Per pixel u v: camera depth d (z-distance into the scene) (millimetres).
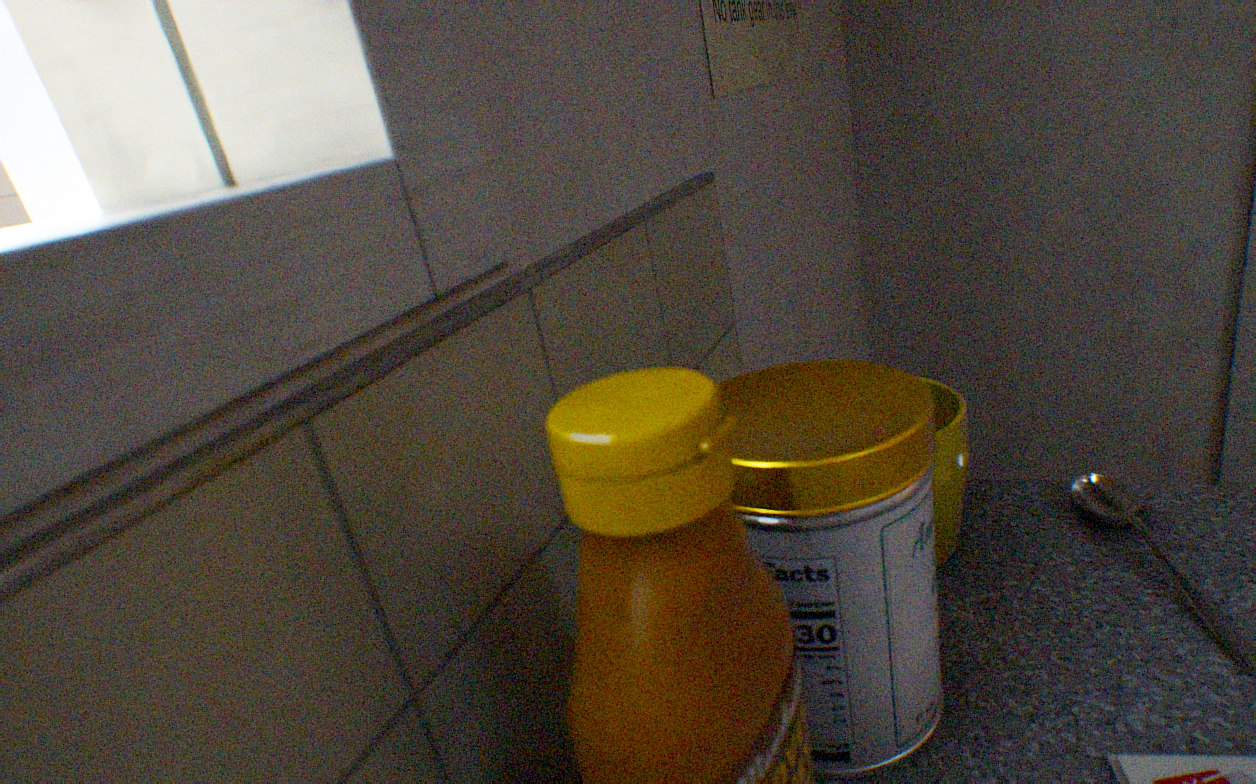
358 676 187
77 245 135
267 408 174
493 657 237
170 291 150
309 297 180
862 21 803
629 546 163
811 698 264
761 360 529
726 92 462
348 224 191
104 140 244
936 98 808
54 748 128
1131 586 337
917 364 935
